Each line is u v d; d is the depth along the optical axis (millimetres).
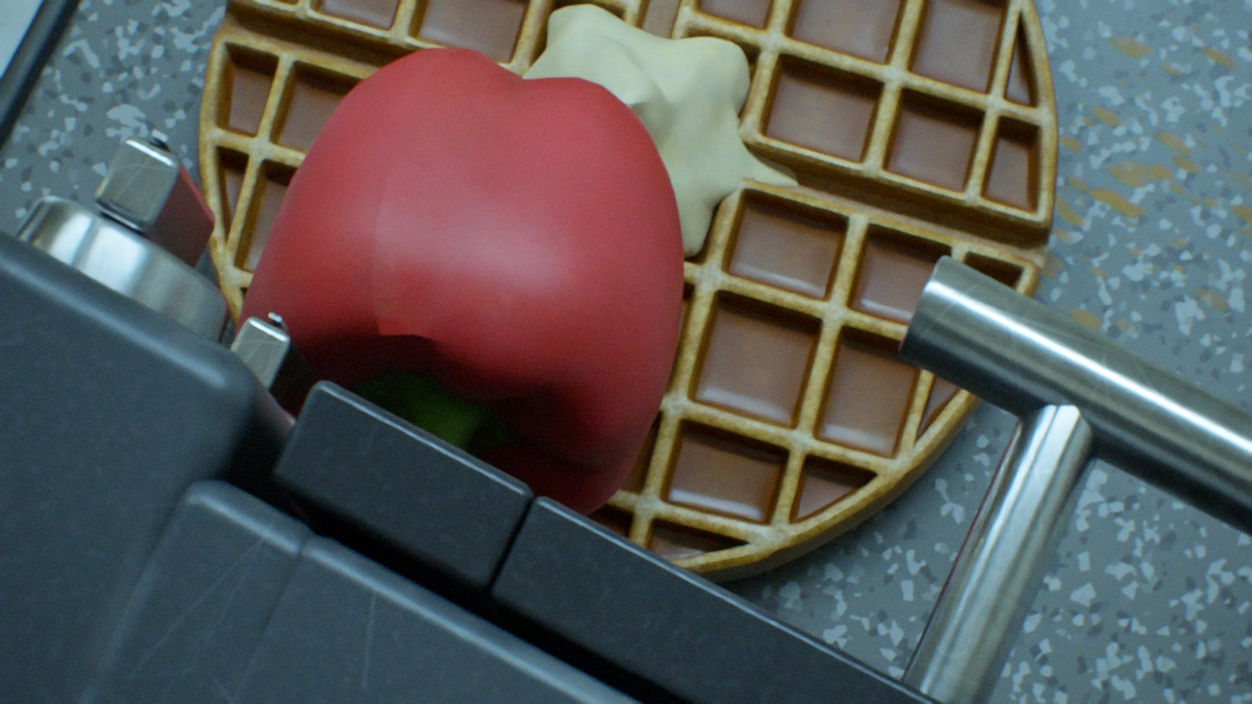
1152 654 538
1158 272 554
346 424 281
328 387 282
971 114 548
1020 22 551
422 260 462
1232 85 562
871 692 274
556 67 536
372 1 559
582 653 281
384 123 477
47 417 278
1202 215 556
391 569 287
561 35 540
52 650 273
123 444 277
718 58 542
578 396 469
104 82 569
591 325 464
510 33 556
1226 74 562
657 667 275
